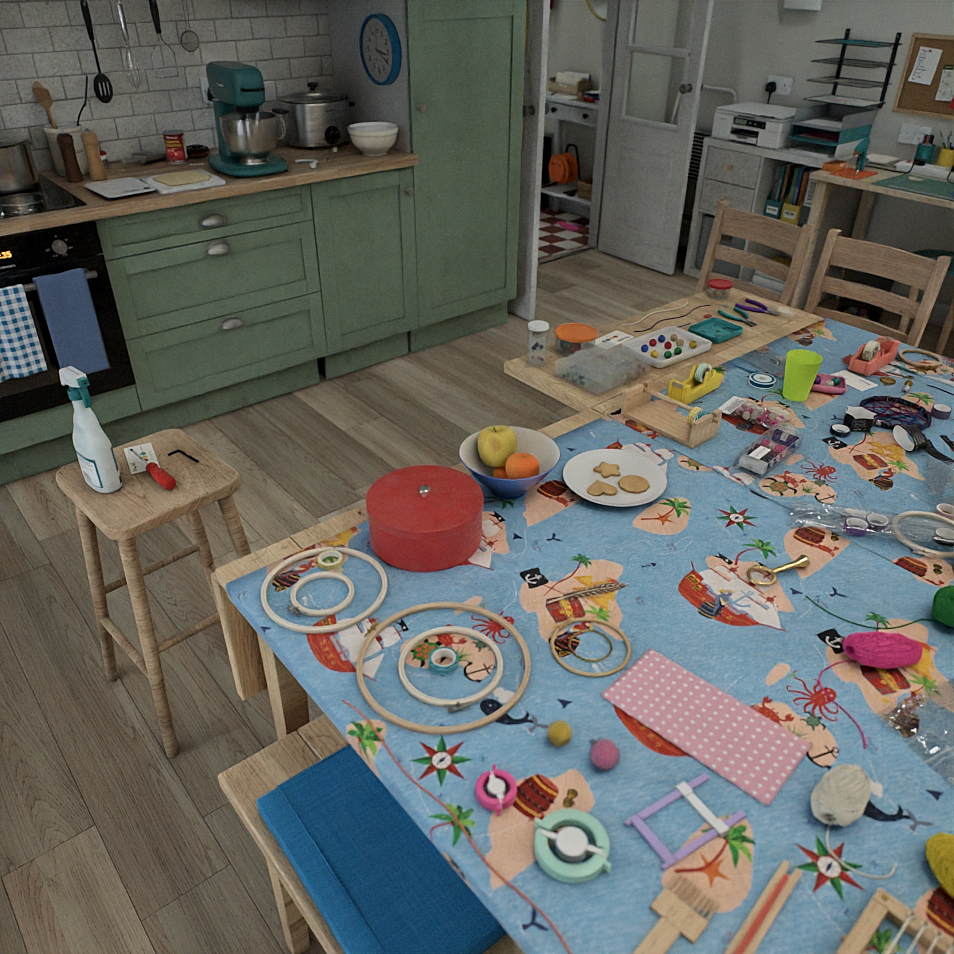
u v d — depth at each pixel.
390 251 3.435
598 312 4.276
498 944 1.136
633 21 4.355
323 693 1.124
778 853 0.930
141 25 2.983
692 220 4.615
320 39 3.426
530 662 1.175
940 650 1.201
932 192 3.479
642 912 0.872
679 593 1.302
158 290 2.876
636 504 1.475
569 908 0.876
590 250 5.141
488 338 3.985
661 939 0.844
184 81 3.159
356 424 3.264
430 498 1.364
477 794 0.977
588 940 0.848
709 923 0.863
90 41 2.903
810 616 1.260
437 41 3.151
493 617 1.243
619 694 1.123
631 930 0.856
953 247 3.979
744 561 1.371
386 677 1.149
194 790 1.852
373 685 1.137
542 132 3.668
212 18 3.126
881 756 1.043
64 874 1.683
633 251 4.900
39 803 1.821
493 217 3.717
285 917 1.464
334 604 1.275
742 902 0.882
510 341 3.956
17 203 2.599
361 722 1.082
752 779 1.009
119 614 2.334
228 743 1.961
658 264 4.787
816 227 3.897
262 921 1.605
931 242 4.050
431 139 3.326
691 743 1.054
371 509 1.340
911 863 0.921
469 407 3.390
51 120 2.815
